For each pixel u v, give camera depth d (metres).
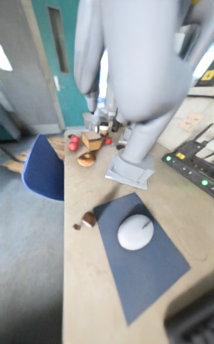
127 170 0.272
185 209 0.240
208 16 0.205
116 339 0.110
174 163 0.359
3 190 1.008
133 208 0.233
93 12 0.149
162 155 0.446
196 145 0.309
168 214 0.228
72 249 0.171
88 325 0.116
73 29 1.125
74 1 0.995
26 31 1.173
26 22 1.124
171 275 0.149
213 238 0.193
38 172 0.319
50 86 1.635
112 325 0.117
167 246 0.178
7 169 1.264
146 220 0.188
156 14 0.065
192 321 0.114
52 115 2.005
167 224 0.210
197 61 0.251
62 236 0.716
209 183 0.271
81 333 0.112
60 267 0.591
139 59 0.081
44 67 1.446
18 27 1.137
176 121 0.453
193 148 0.318
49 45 1.162
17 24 1.121
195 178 0.302
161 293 0.135
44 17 1.013
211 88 0.303
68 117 1.902
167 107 0.127
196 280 0.148
